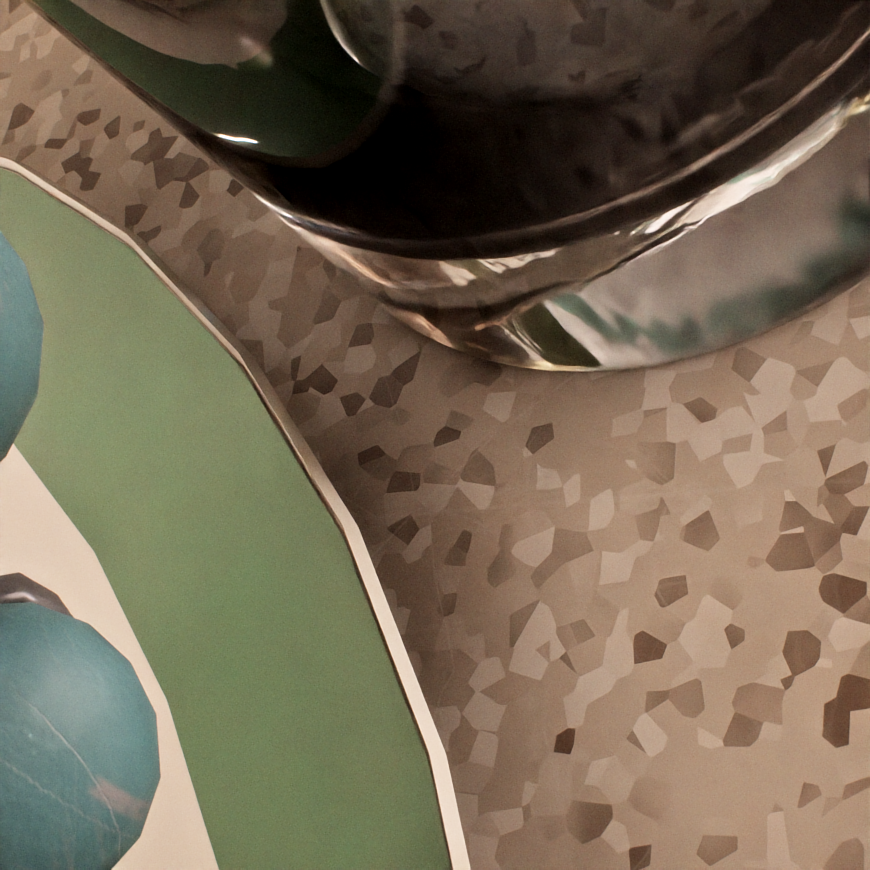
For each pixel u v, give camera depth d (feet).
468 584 0.572
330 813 0.484
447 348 0.612
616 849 0.514
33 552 0.586
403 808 0.470
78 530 0.575
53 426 0.595
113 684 0.273
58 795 0.262
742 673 0.517
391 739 0.479
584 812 0.523
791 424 0.540
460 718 0.555
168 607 0.542
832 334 0.545
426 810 0.465
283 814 0.493
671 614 0.535
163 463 0.561
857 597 0.509
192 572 0.541
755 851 0.494
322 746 0.492
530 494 0.574
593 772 0.527
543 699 0.544
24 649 0.268
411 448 0.603
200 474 0.550
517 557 0.567
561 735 0.536
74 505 0.579
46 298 0.614
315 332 0.642
